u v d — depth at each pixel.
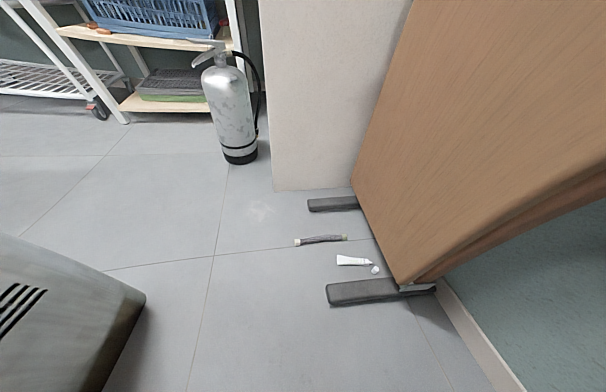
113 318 0.473
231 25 0.930
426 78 0.363
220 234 0.717
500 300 0.453
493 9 0.271
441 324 0.559
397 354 0.511
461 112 0.304
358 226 0.761
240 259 0.656
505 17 0.259
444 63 0.329
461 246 0.337
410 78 0.401
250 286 0.600
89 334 0.426
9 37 1.364
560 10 0.223
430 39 0.355
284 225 0.752
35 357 0.356
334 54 0.513
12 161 0.944
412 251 0.427
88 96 1.147
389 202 0.494
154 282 0.604
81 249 0.674
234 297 0.579
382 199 0.524
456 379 0.494
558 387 0.404
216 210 0.791
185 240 0.698
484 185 0.280
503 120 0.257
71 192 0.835
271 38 0.472
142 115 1.289
